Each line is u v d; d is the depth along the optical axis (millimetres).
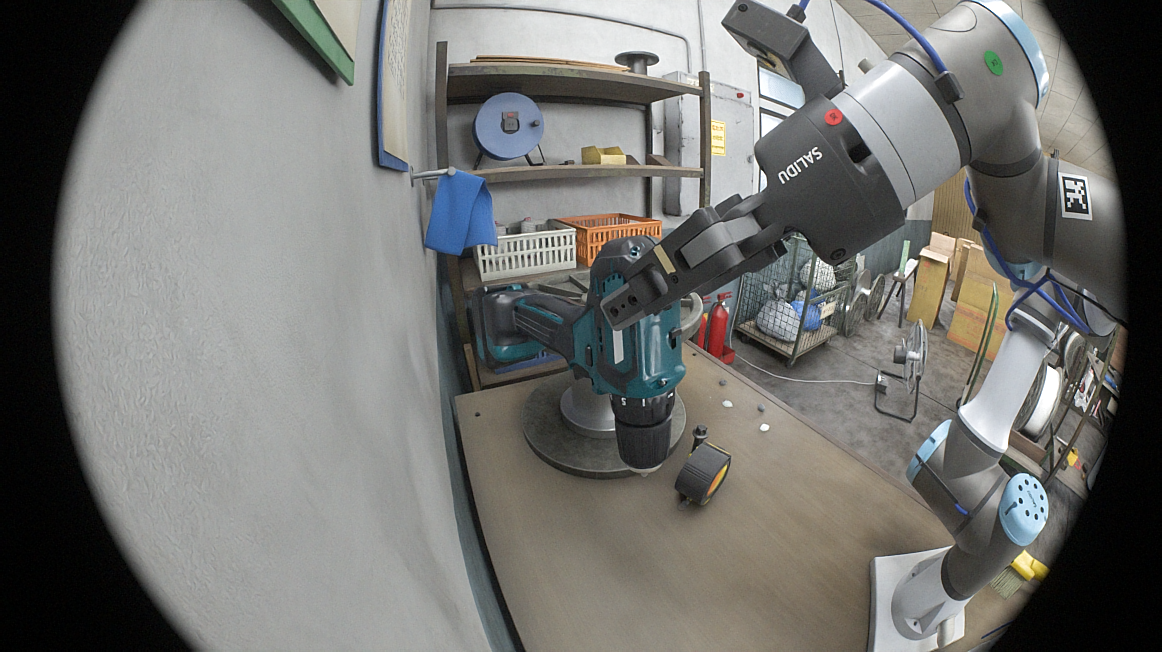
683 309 496
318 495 62
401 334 273
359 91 163
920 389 1501
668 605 256
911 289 3342
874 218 101
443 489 264
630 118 1575
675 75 1465
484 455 500
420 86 784
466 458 490
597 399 517
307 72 80
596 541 353
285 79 64
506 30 1184
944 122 65
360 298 163
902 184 91
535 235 1148
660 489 433
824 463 422
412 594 88
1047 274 53
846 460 413
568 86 1197
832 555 262
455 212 664
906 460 1037
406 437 196
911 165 84
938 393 1400
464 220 668
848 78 2293
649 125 1584
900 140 82
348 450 97
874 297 2478
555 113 1419
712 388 663
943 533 194
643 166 1191
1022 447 470
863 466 389
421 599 93
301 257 90
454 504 291
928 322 2252
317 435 76
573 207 1609
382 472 126
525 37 1230
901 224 102
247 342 51
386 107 221
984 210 88
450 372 865
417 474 191
